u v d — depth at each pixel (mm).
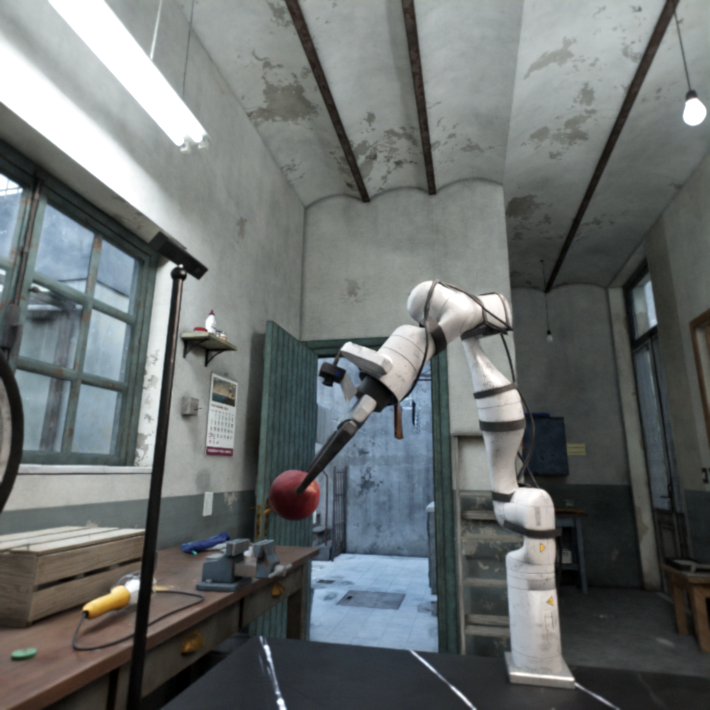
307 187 4078
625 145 3515
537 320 6168
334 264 4102
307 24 2543
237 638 2468
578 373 5903
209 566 1449
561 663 915
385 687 868
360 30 2661
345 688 862
